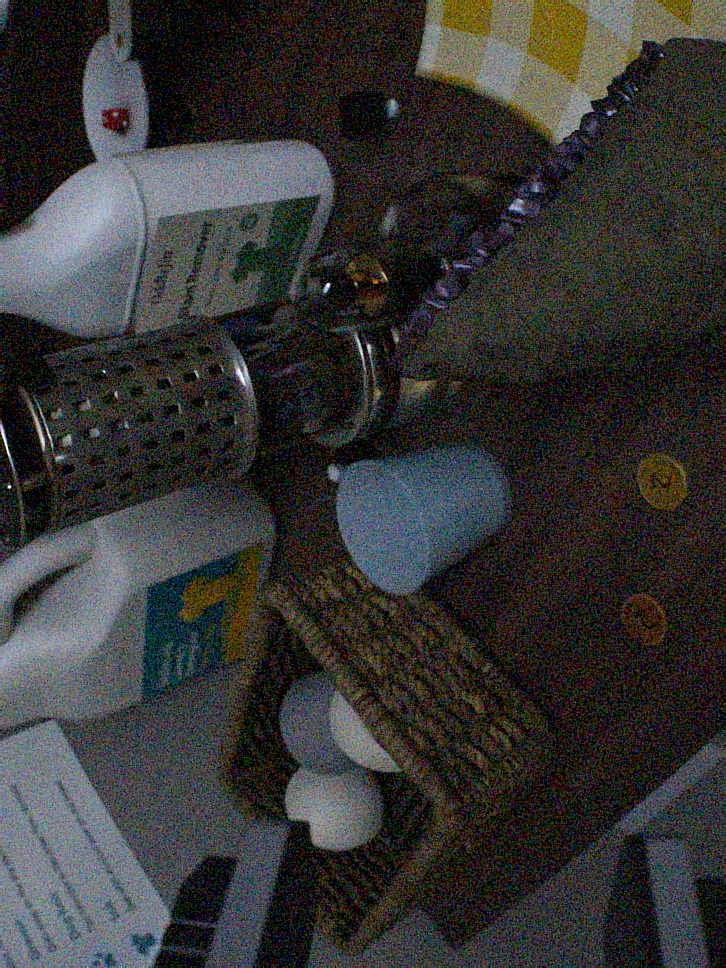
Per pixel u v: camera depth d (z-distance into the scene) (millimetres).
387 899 471
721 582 345
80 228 390
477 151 380
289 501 596
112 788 639
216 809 650
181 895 96
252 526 598
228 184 422
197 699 713
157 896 588
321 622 457
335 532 563
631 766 414
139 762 660
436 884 504
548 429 398
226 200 422
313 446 554
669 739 390
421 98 396
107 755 657
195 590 591
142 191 396
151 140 579
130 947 557
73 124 705
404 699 433
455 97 380
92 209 389
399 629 472
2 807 602
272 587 467
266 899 91
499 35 347
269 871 95
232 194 423
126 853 605
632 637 392
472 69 365
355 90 429
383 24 399
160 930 571
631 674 399
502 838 516
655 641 379
